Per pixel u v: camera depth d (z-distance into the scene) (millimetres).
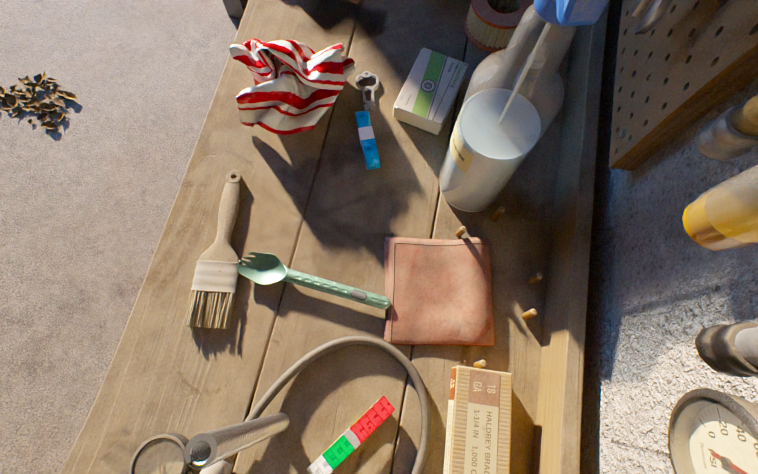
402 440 498
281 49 569
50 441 1301
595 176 577
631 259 449
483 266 545
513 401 513
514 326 539
